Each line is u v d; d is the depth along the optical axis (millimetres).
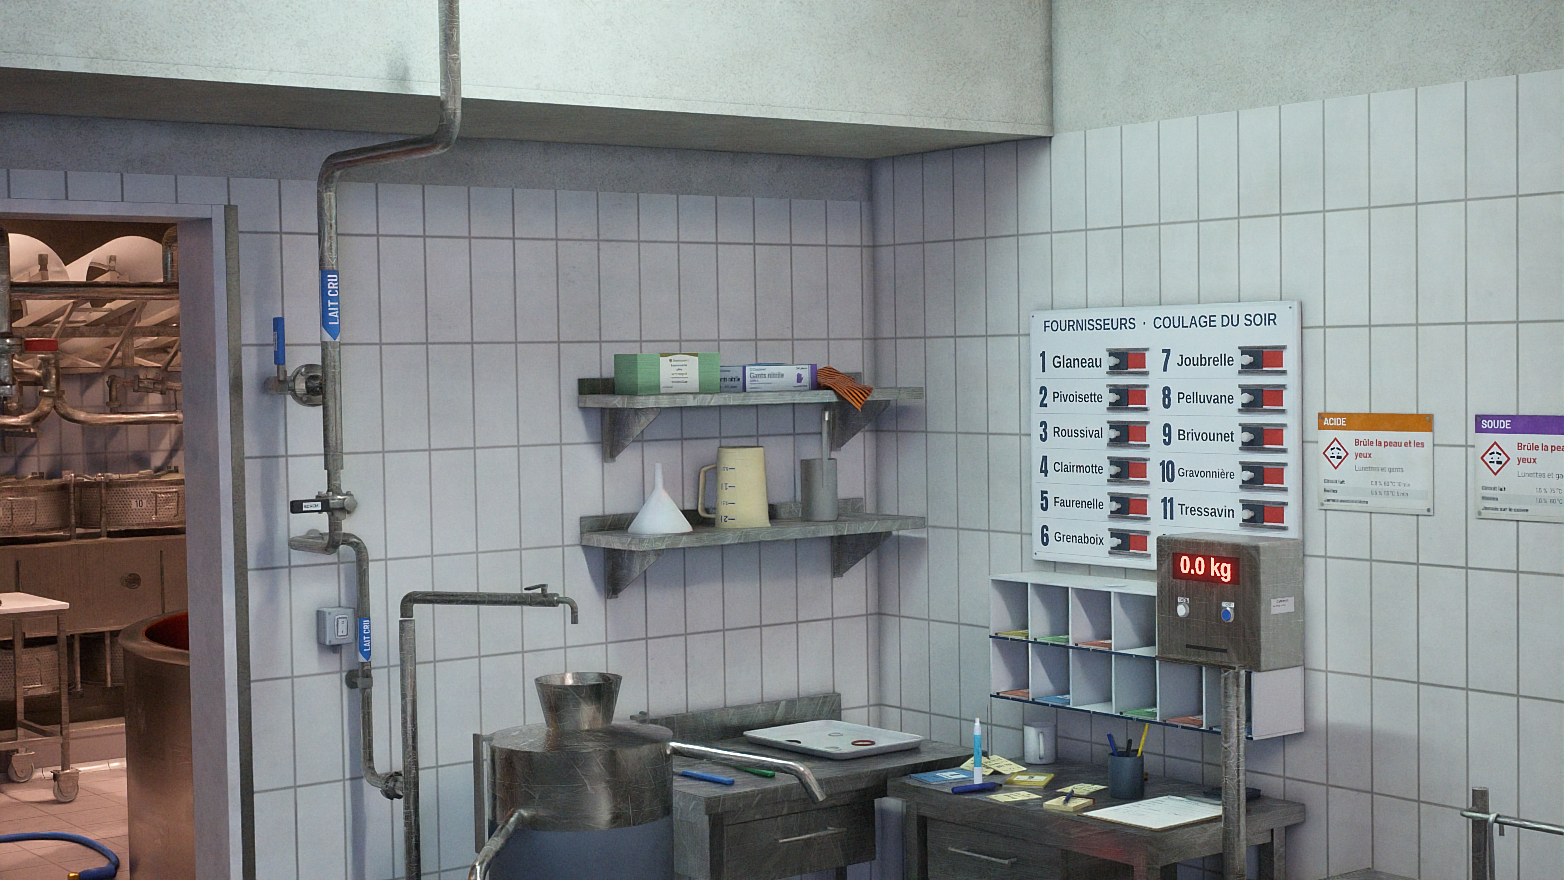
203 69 4103
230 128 4877
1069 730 5469
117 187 4726
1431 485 4586
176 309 11810
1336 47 4738
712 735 5686
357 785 5104
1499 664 4477
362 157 4514
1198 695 5076
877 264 5985
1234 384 4972
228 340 4885
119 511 10704
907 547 5933
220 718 4931
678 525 5388
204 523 4958
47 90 4221
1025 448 5553
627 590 5543
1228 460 4995
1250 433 4935
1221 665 4439
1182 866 5187
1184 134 5091
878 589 6037
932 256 5804
